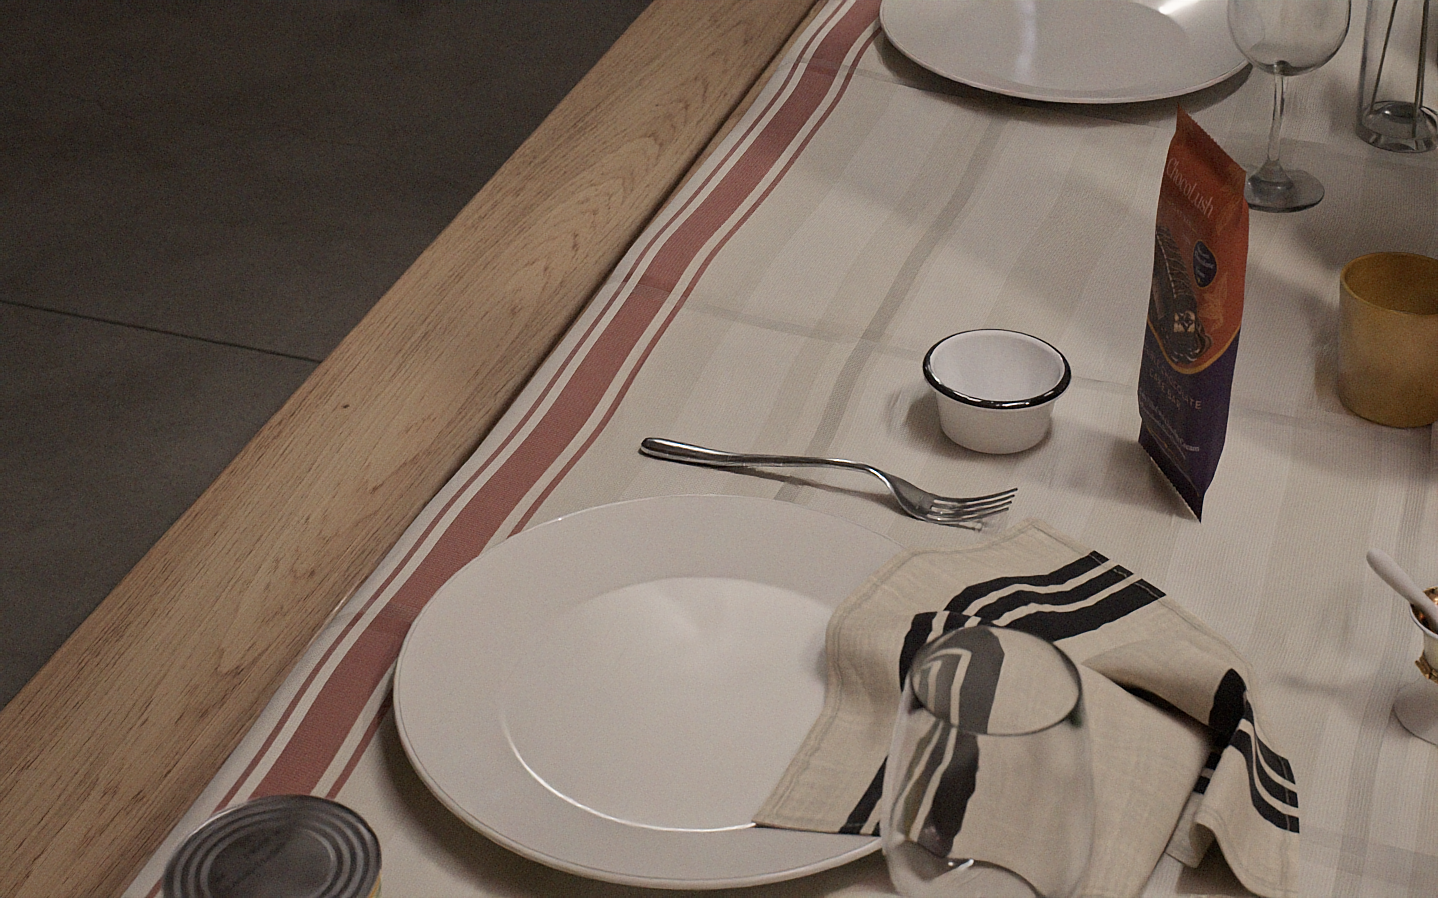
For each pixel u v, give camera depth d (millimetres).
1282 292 1518
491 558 1224
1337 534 1294
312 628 1694
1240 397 1410
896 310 1488
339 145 3344
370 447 1890
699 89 2465
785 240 1563
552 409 1377
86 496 2611
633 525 1256
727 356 1438
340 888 913
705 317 1474
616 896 1052
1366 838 1094
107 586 2476
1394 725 1161
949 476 1333
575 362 1421
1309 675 1192
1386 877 1073
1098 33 1841
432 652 1163
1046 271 1535
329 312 2953
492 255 2157
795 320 1475
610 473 1329
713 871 1037
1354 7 1914
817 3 2665
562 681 1164
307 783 1106
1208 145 1259
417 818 1092
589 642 1190
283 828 939
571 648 1186
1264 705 1169
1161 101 1756
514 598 1208
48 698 1627
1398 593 1251
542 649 1185
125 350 2870
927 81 1778
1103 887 1038
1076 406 1398
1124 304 1501
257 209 3178
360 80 3527
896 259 1544
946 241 1566
